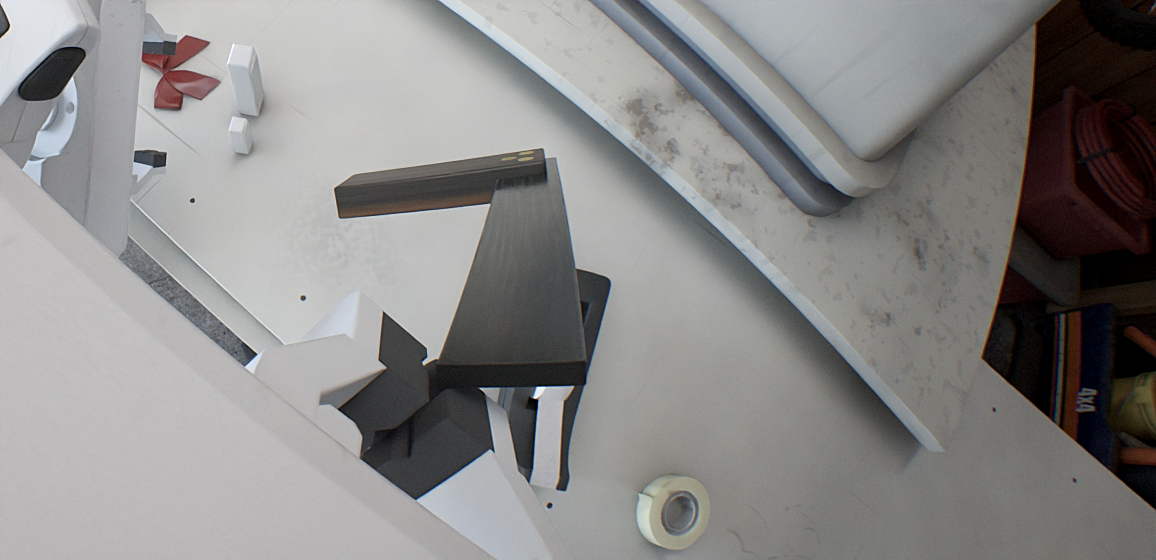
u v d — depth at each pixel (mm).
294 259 450
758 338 310
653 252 372
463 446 64
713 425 295
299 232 460
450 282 410
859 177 242
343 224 454
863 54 224
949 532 167
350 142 486
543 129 446
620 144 420
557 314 74
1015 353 435
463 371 69
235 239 470
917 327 222
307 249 452
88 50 235
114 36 328
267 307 437
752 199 318
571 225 403
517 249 106
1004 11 130
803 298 274
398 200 193
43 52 221
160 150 526
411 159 465
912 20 185
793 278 282
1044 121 592
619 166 412
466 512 59
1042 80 630
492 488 58
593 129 433
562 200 129
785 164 303
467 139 461
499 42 453
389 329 76
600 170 416
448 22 518
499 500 56
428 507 64
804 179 292
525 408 324
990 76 263
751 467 268
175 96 541
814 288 272
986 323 194
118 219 348
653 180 397
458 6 471
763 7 287
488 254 108
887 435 228
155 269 1525
